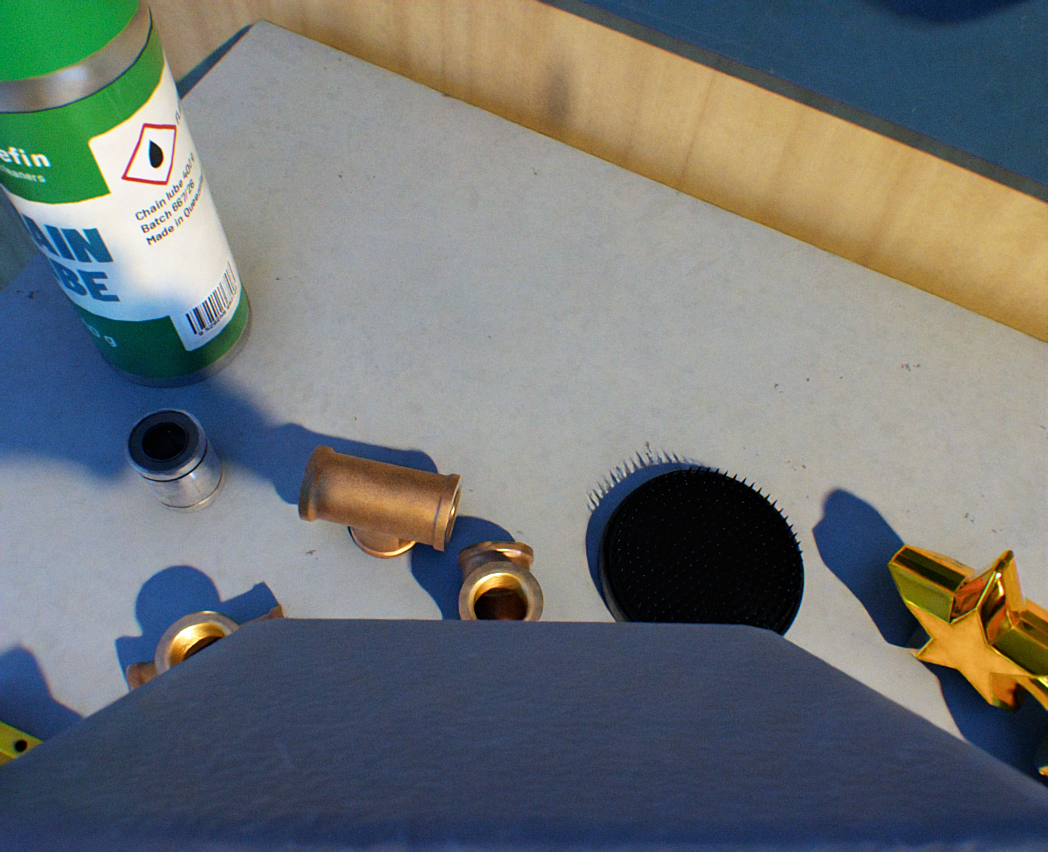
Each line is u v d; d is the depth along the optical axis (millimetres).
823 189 456
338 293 430
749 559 369
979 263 450
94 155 285
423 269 440
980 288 462
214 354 396
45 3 239
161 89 294
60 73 259
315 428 397
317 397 404
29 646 346
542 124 505
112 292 341
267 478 385
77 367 402
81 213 303
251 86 486
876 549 390
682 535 375
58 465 381
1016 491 408
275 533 374
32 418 390
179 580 363
